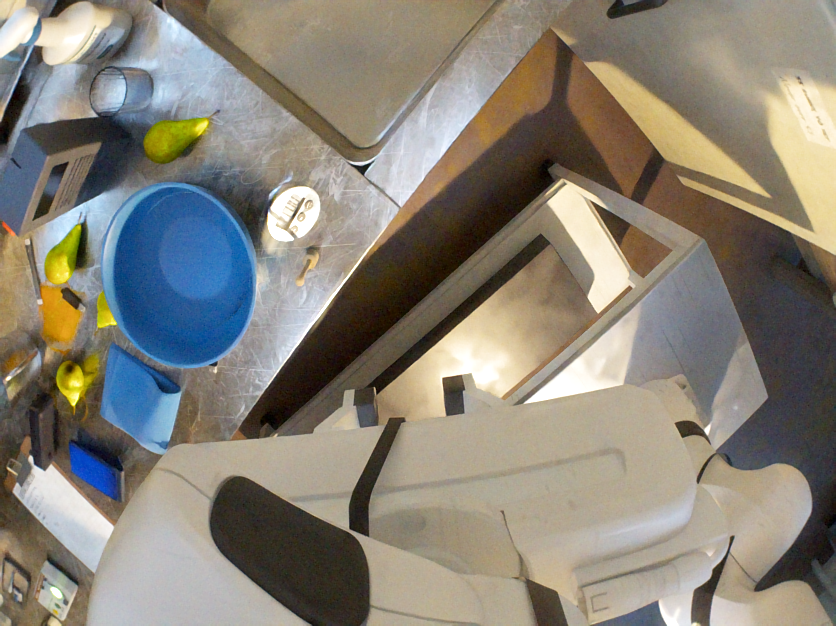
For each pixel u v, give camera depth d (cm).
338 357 177.6
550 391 81.8
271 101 67.9
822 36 42.6
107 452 85.7
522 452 17.6
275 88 76.2
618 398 19.4
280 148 70.2
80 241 72.4
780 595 40.3
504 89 151.3
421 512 14.0
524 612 9.4
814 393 197.6
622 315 78.7
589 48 124.7
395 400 147.5
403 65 85.2
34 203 48.6
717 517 14.4
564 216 142.7
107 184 69.8
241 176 71.1
